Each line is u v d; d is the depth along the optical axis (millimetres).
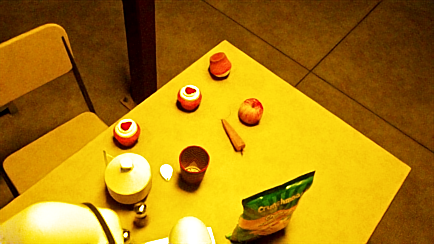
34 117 1984
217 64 1243
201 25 2526
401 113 2282
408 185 2002
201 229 699
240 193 1063
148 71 1855
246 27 2564
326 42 2568
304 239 1008
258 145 1160
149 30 1659
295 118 1234
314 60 2456
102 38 2359
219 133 1169
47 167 1342
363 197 1099
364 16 2775
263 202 805
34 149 1384
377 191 1115
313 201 1074
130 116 1168
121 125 1059
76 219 515
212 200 1042
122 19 2475
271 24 2610
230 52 1372
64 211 510
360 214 1067
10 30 2313
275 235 1006
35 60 1227
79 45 2305
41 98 2056
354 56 2520
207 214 1018
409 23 2789
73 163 1058
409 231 1854
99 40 2347
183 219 712
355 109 2259
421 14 2869
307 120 1235
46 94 2075
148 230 976
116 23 2448
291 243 998
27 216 484
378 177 1143
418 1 2961
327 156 1165
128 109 2079
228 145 1148
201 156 1039
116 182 927
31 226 476
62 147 1396
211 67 1265
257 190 1074
